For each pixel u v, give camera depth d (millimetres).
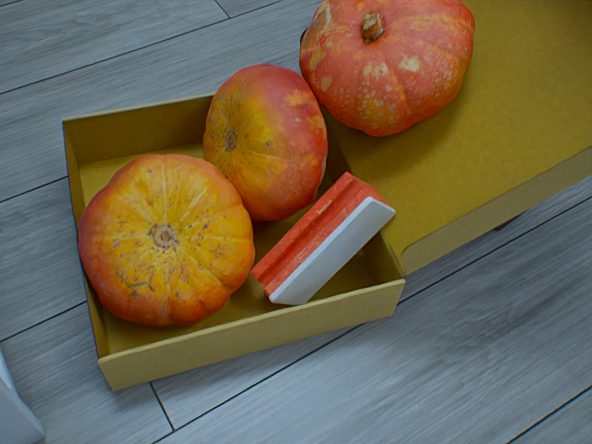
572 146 602
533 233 780
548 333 704
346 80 643
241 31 967
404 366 673
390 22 632
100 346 612
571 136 606
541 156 614
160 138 807
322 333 686
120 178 631
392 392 656
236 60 930
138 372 622
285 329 646
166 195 622
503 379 671
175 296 616
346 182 625
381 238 676
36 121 842
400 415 643
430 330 698
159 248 618
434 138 681
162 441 617
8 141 820
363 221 633
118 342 670
